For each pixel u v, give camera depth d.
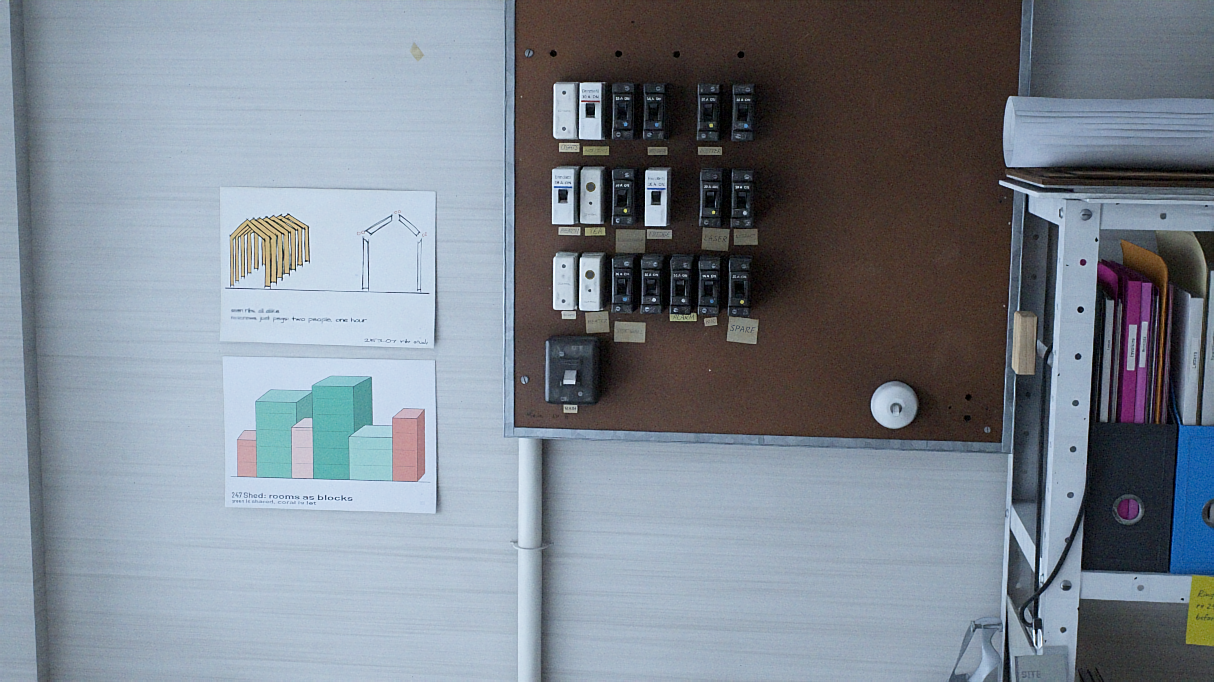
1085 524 1.795
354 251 2.195
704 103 1.970
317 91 2.171
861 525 2.175
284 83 2.175
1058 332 1.762
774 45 2.019
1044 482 2.140
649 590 2.220
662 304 2.024
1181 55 2.044
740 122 1.968
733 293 2.000
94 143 2.215
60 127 2.217
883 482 2.163
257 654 2.296
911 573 2.177
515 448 2.212
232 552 2.278
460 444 2.219
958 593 2.174
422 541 2.245
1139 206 1.729
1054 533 1.787
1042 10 2.055
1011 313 2.032
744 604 2.208
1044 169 1.913
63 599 2.316
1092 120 1.768
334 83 2.167
